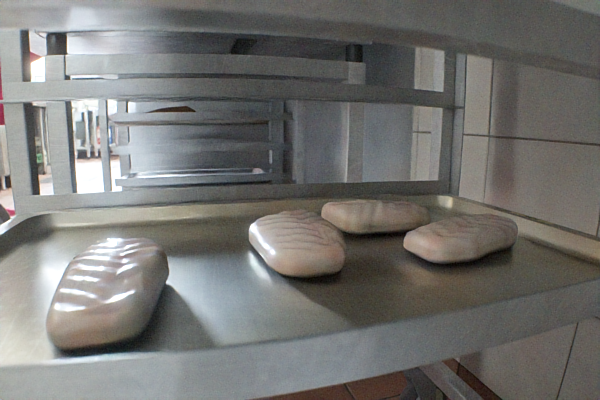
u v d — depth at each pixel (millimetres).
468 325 151
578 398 419
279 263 261
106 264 211
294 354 129
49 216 375
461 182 637
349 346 135
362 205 385
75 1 87
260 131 1722
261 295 239
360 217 362
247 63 745
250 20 109
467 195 624
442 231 304
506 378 543
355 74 815
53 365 106
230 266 288
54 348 169
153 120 1131
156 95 388
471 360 623
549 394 463
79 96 381
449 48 138
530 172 492
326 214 388
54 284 242
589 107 396
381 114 893
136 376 114
